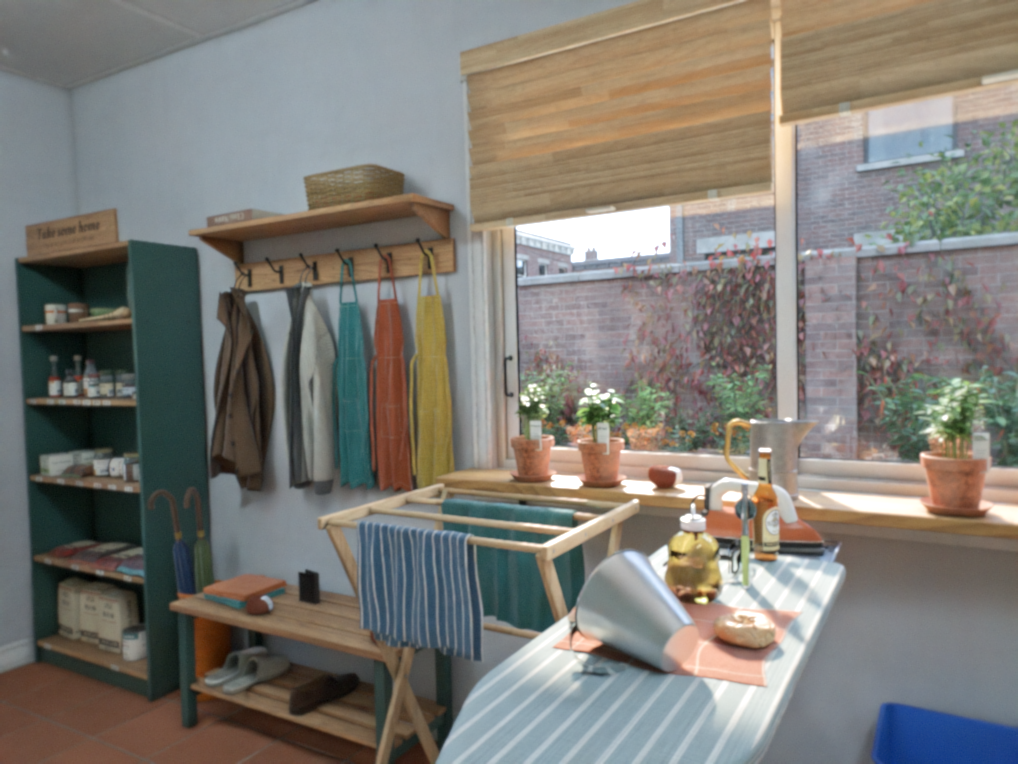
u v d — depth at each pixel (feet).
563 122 7.092
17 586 10.861
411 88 8.168
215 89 9.818
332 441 8.771
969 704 5.721
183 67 10.126
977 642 5.672
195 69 10.002
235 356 9.242
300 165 9.095
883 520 5.362
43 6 8.877
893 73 5.634
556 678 3.266
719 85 6.311
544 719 2.908
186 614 8.776
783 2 6.026
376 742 7.280
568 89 7.000
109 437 11.318
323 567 9.223
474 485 7.193
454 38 7.845
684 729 2.808
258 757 8.129
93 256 10.274
